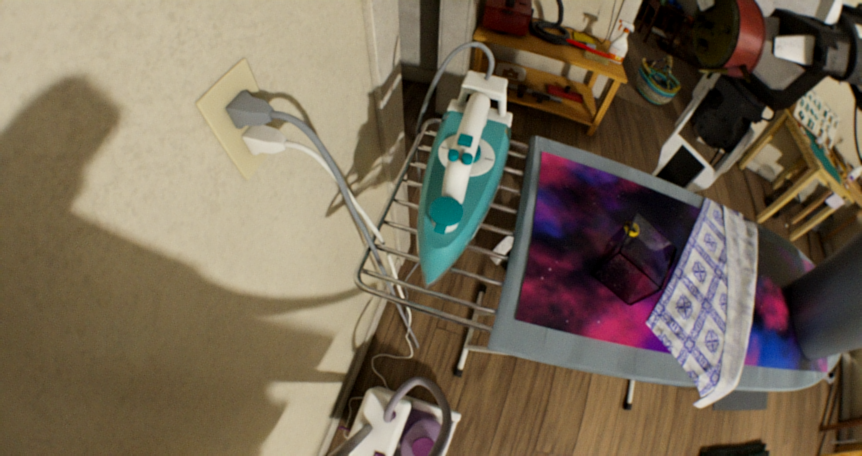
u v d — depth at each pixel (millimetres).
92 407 128
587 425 935
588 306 354
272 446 491
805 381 211
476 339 1160
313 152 275
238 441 365
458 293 1264
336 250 615
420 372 1097
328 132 449
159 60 156
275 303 427
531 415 984
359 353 1054
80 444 104
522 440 933
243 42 230
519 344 336
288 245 428
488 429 967
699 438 789
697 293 346
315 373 664
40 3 52
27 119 73
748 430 717
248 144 275
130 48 129
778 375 242
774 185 1556
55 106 90
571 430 933
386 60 524
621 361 313
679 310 336
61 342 109
